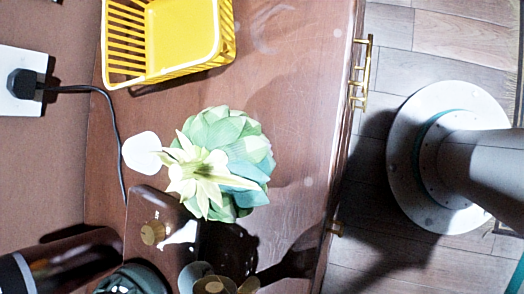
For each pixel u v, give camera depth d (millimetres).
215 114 274
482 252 883
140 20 382
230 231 368
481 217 843
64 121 419
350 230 1053
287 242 343
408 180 930
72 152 443
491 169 418
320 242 332
